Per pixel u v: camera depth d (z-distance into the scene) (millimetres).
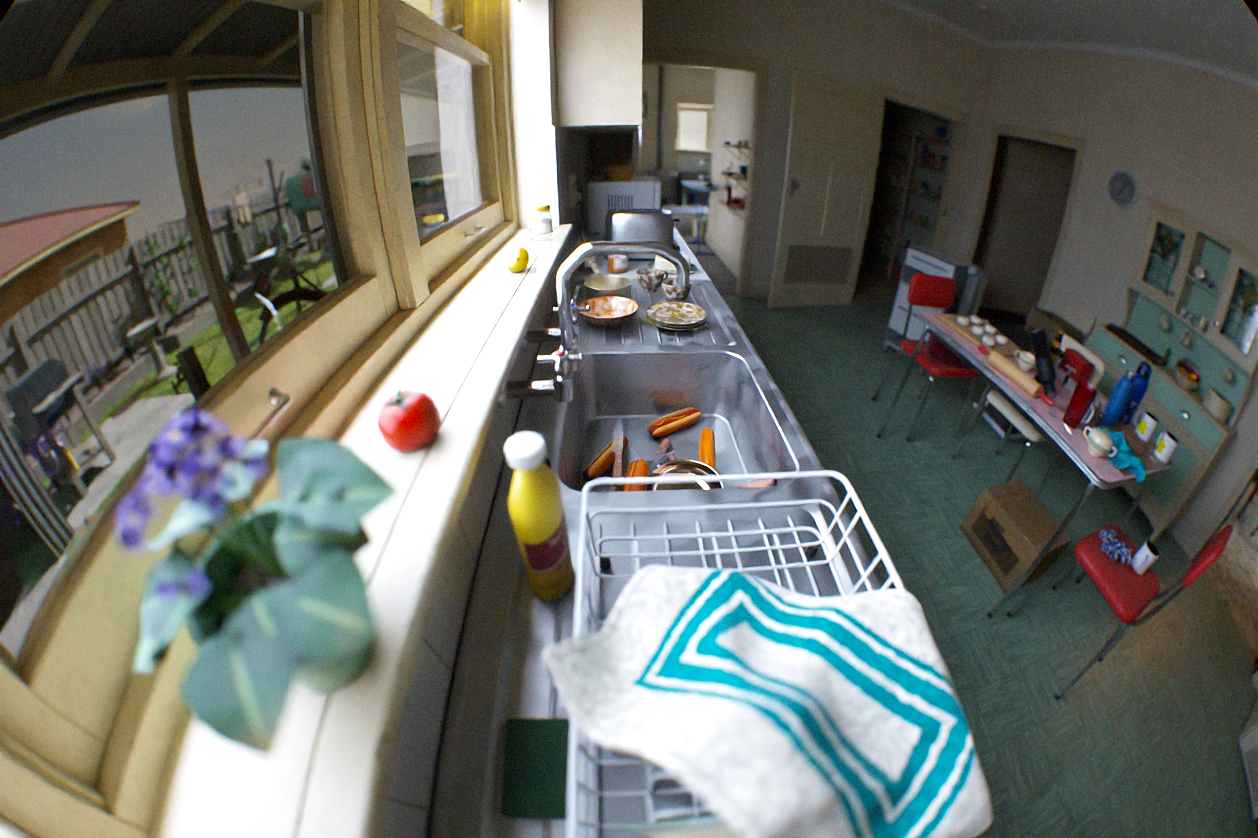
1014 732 859
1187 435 1081
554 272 1239
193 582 117
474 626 440
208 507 120
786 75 2669
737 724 209
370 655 229
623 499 606
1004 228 3315
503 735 349
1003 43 1964
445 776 302
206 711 96
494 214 1132
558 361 605
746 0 2278
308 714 189
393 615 257
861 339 3219
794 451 689
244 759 151
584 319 1145
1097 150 1547
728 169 4004
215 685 107
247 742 98
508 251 843
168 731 137
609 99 1172
